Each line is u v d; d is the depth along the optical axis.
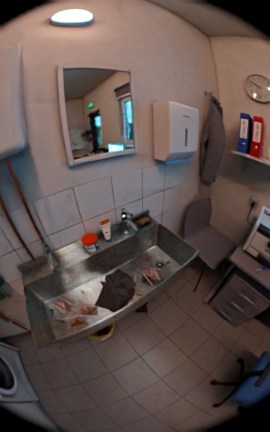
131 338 0.936
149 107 0.613
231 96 0.735
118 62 0.394
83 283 0.762
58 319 0.566
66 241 0.718
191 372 0.567
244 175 1.024
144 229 0.876
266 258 0.590
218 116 0.740
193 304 1.143
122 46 0.337
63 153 0.516
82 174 0.610
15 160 0.409
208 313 1.024
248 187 1.028
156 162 0.823
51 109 0.394
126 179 0.760
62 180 0.569
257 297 0.590
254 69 0.338
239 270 0.776
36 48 0.173
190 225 1.304
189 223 1.282
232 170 1.120
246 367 0.373
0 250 0.501
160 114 0.598
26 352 0.665
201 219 1.355
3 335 0.666
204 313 1.035
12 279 0.594
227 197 1.281
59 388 0.427
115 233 0.861
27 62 0.204
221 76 0.667
